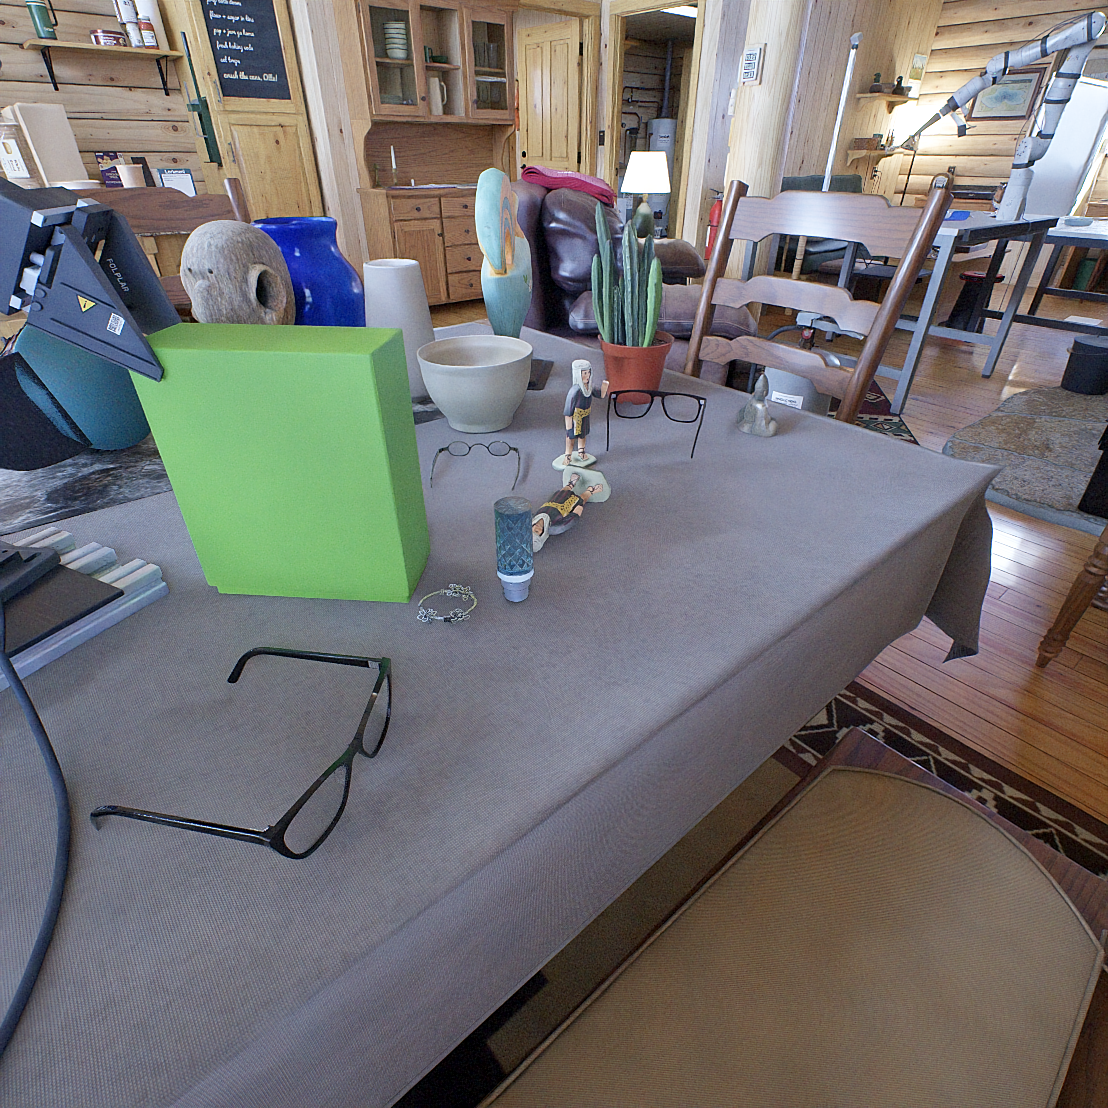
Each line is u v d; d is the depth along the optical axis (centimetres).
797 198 125.5
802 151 564.4
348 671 48.3
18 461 70.3
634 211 919.4
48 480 75.6
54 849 35.9
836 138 288.2
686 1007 52.0
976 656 162.0
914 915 58.5
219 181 430.6
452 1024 43.1
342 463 47.9
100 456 81.5
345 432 46.4
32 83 381.2
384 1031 37.2
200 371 44.6
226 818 37.7
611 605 55.5
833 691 72.8
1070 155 418.9
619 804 46.0
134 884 34.2
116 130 413.0
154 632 52.1
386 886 33.6
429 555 62.2
